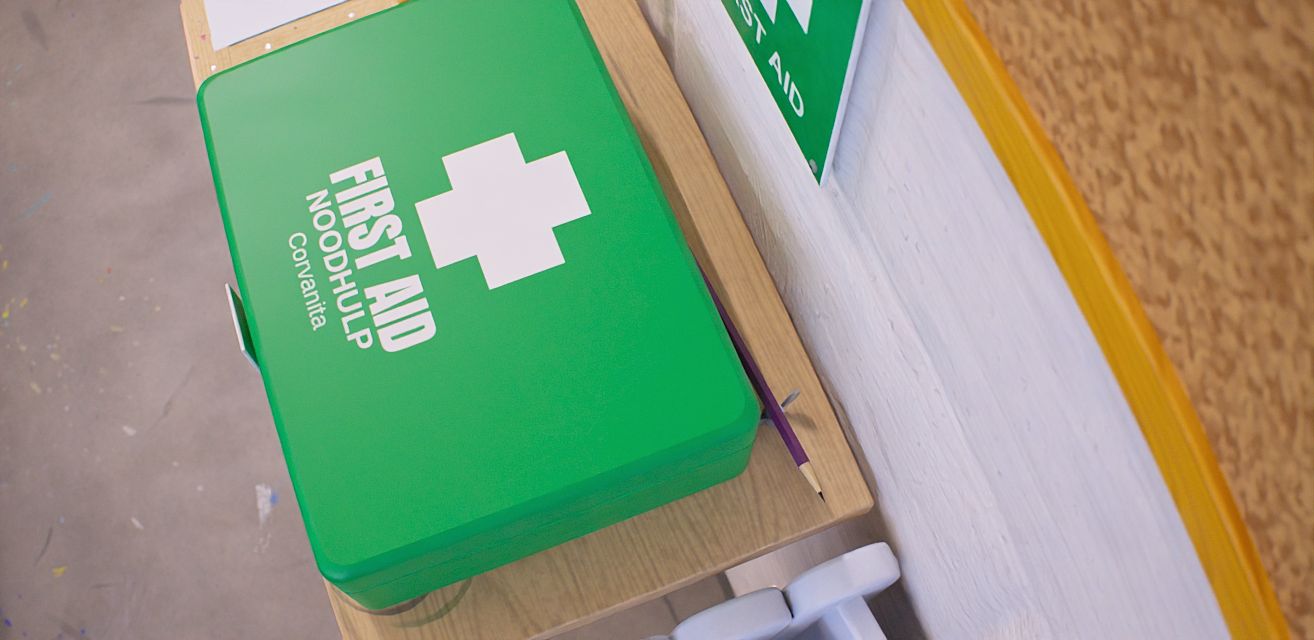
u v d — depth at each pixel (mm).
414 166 609
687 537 625
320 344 573
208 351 1590
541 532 582
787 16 491
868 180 495
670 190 700
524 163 608
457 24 642
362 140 615
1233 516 267
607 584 616
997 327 415
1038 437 412
